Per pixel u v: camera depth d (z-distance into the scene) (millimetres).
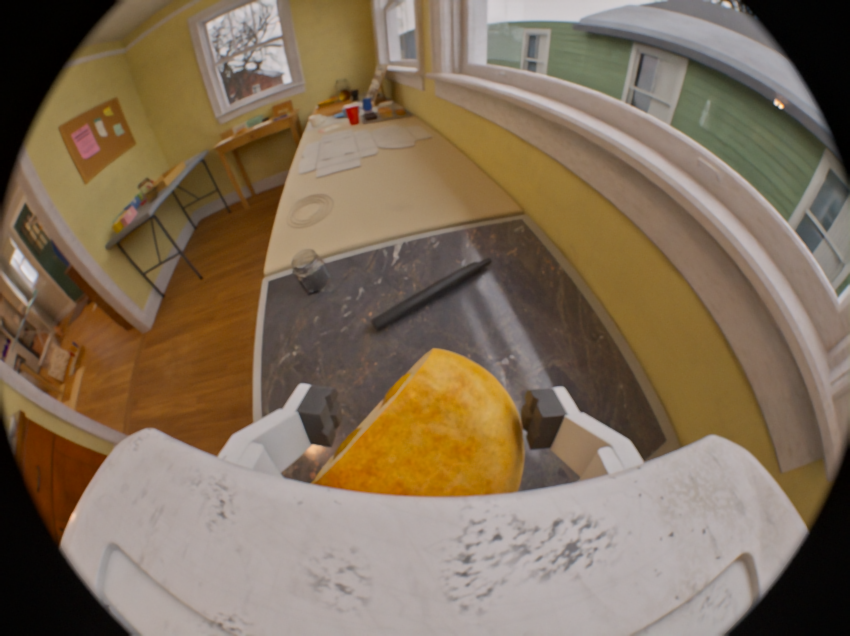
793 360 72
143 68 630
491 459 78
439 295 412
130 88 658
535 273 445
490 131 584
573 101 351
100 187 718
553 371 339
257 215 2007
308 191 672
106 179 763
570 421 73
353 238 523
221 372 1127
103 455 411
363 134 958
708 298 193
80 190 521
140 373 1089
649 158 212
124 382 1034
